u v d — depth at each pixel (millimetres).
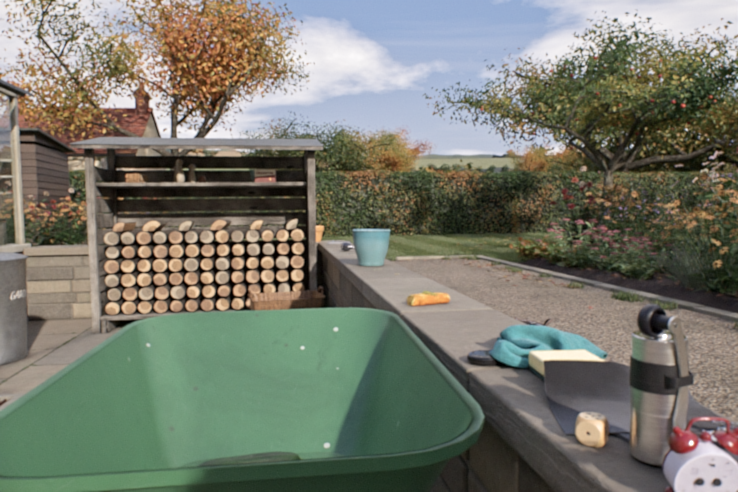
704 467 485
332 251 3574
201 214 4399
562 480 620
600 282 5187
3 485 531
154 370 1213
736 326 3386
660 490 528
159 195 4339
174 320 1341
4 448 673
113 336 1133
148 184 3912
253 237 4016
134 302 3936
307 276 4533
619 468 573
